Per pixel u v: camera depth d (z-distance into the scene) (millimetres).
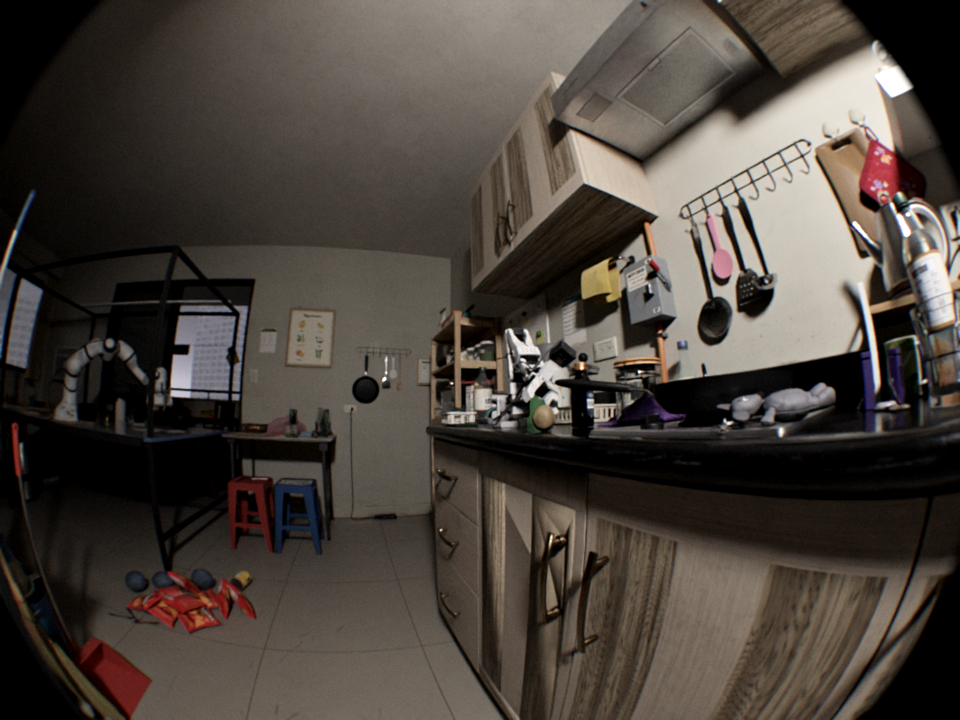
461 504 866
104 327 1831
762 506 174
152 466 1034
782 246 490
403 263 3019
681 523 251
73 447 1502
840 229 324
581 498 403
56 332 1483
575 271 1318
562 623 394
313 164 1674
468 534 805
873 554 63
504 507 618
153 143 986
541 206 981
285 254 2635
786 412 217
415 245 2888
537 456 473
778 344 530
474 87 1214
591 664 314
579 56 961
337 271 2792
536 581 481
